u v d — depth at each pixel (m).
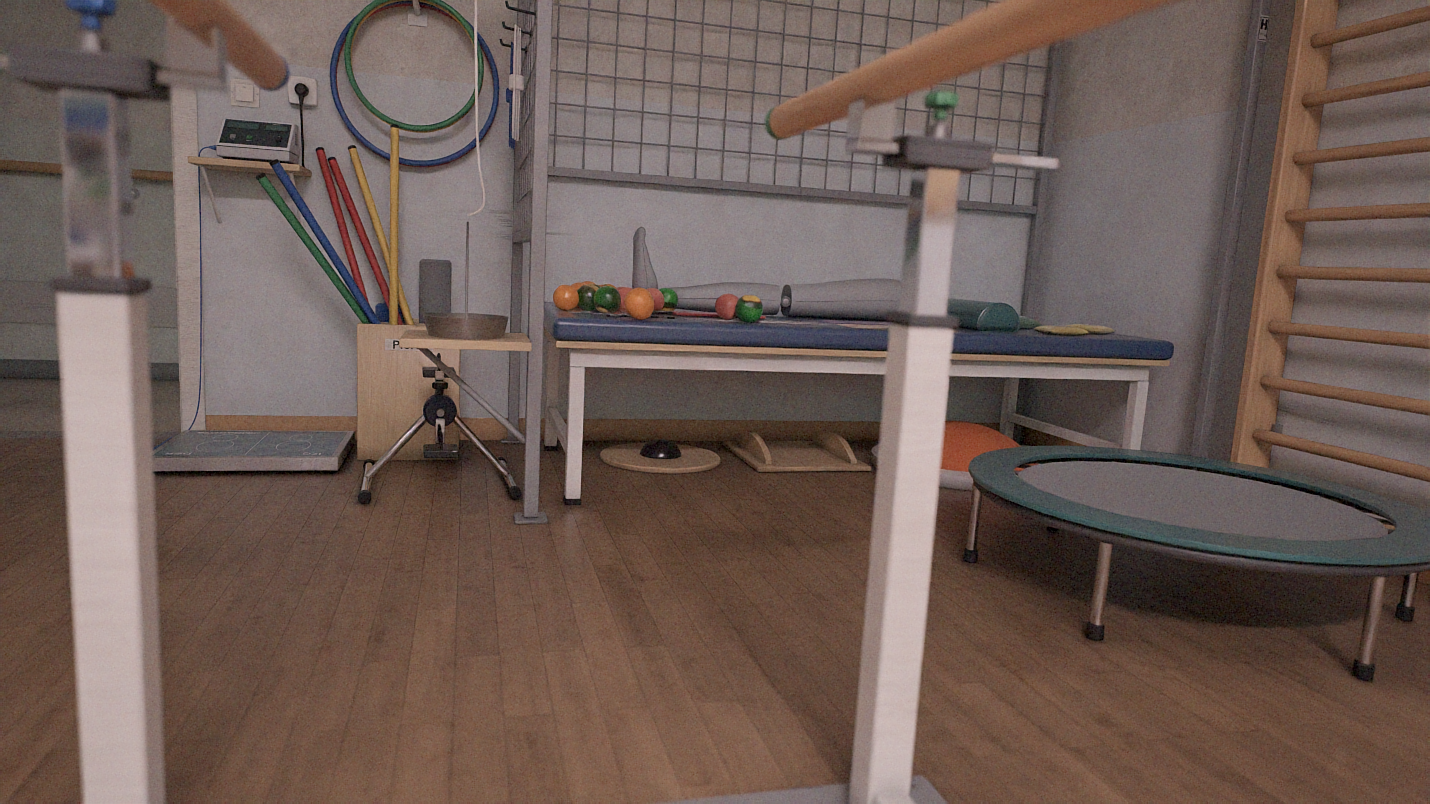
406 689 1.347
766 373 3.397
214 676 1.354
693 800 1.099
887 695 1.038
